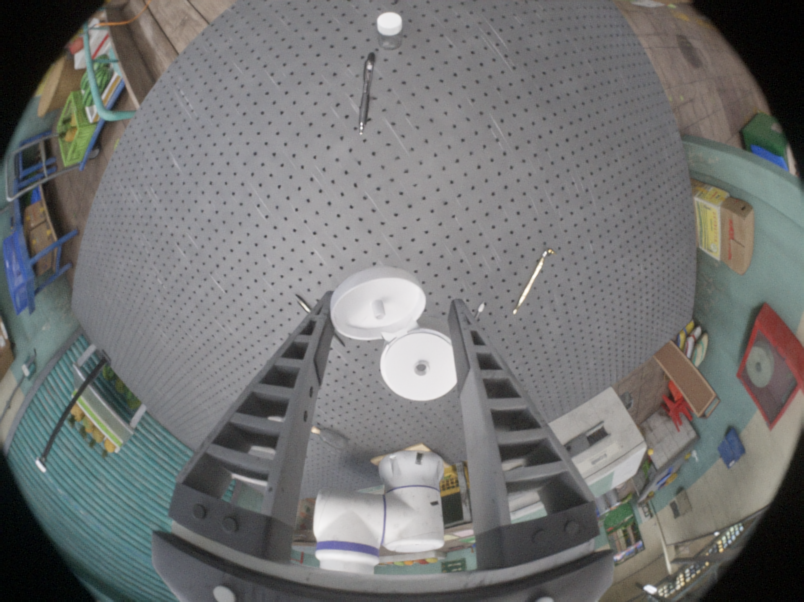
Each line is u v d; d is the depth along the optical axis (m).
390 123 0.360
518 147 0.374
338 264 0.472
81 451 0.784
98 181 0.888
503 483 0.059
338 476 0.851
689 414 1.705
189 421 0.734
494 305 0.516
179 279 0.474
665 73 0.592
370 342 0.554
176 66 0.245
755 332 0.520
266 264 0.468
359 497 0.603
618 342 0.579
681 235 0.424
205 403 0.671
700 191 0.785
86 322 0.530
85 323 0.532
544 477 0.062
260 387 0.079
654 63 0.582
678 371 1.194
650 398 2.036
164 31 0.283
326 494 0.589
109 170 0.320
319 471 0.835
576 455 1.124
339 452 0.761
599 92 0.299
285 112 0.340
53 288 0.990
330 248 0.458
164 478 1.476
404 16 0.259
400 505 0.593
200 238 0.435
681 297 0.515
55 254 0.823
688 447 1.505
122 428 0.929
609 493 2.291
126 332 0.546
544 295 0.507
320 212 0.427
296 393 0.079
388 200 0.432
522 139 0.366
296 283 0.488
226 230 0.432
